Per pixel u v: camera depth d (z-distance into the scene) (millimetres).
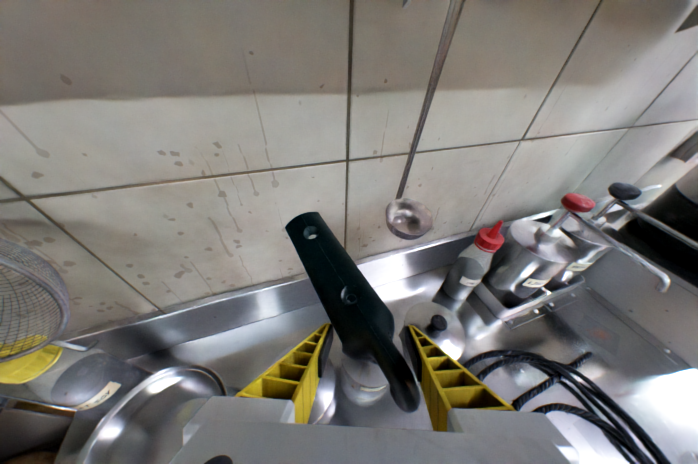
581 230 402
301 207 300
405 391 96
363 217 355
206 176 234
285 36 180
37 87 154
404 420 324
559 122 361
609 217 511
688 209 397
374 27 196
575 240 399
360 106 237
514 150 370
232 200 259
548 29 251
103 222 228
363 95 231
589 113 372
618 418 337
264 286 365
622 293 462
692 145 564
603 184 580
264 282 379
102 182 204
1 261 151
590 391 362
